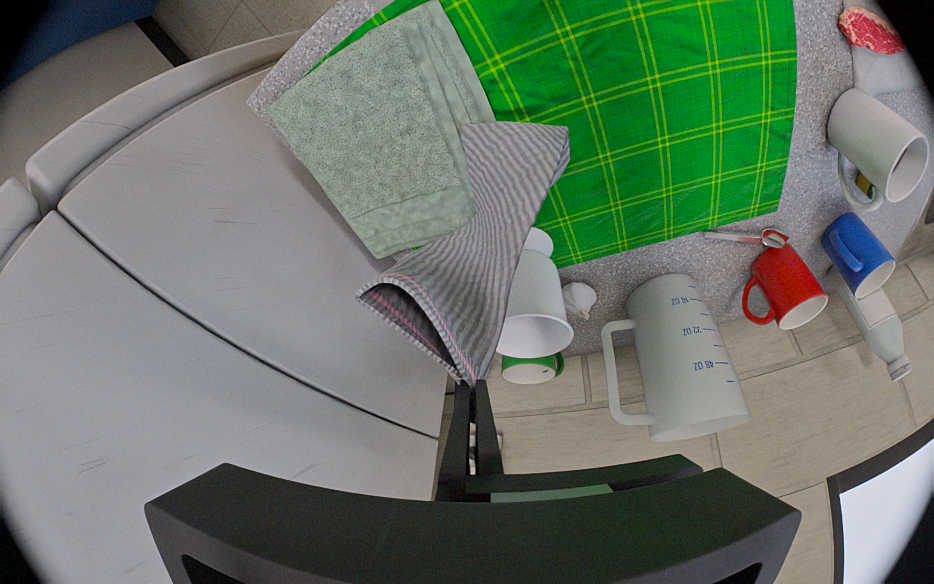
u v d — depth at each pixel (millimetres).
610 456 402
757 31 103
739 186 216
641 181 241
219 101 255
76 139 107
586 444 435
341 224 429
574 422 470
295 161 364
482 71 186
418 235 313
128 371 149
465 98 198
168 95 192
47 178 86
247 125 294
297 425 288
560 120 210
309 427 301
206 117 240
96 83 380
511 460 483
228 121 268
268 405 265
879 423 148
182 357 198
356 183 263
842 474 172
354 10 148
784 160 177
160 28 548
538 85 189
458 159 236
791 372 297
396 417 435
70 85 287
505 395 573
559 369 430
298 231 354
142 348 165
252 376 258
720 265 309
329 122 211
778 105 141
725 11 103
